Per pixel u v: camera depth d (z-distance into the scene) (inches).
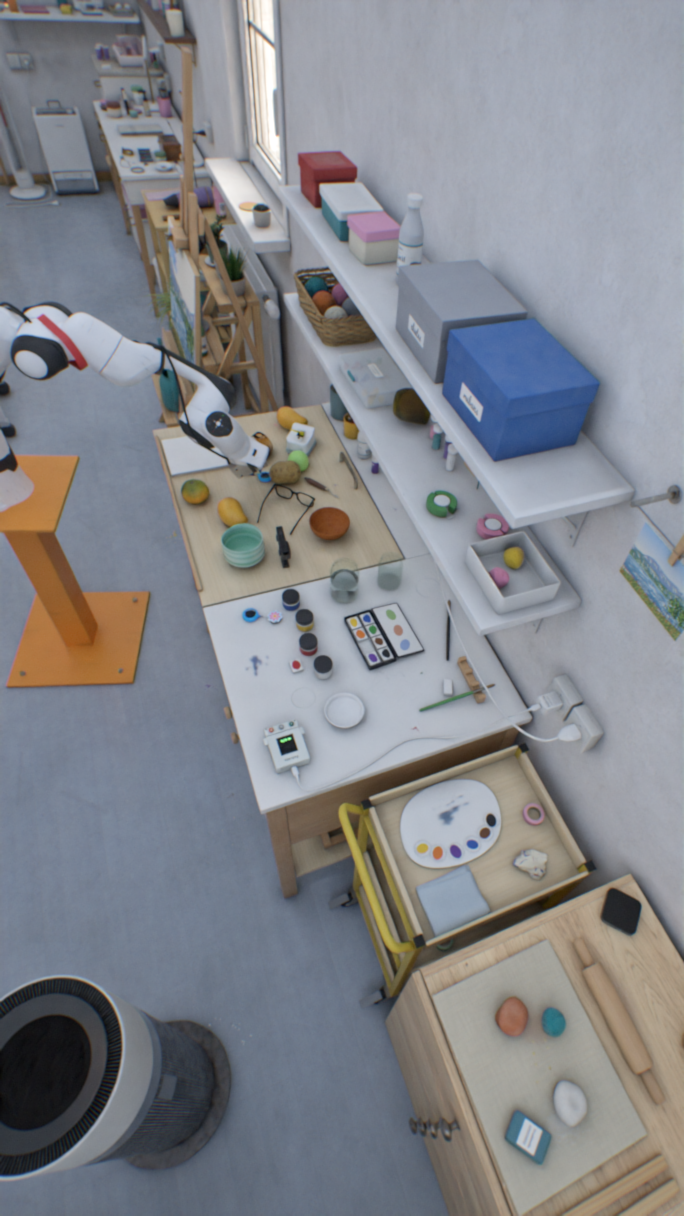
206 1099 61.39
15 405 131.20
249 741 57.53
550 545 52.01
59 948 72.48
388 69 57.07
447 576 50.46
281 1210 60.85
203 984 71.60
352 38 62.08
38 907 74.85
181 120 160.83
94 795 83.50
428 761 61.27
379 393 64.50
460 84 47.62
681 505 37.75
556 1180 39.26
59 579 85.04
